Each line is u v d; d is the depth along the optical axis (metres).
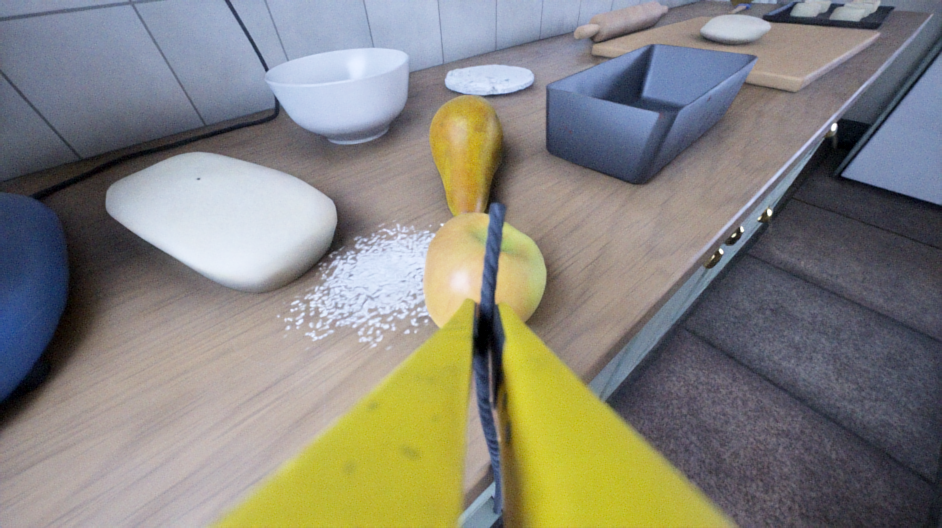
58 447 0.157
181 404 0.170
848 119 2.064
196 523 0.132
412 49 0.619
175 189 0.231
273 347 0.193
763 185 0.289
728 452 0.908
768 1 1.716
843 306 1.237
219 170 0.249
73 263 0.262
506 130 0.407
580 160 0.324
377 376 0.176
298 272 0.228
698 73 0.395
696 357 1.122
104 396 0.175
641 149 0.271
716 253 0.433
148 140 0.450
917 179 1.605
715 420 0.971
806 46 0.562
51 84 0.371
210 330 0.205
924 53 1.728
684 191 0.288
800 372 1.061
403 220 0.279
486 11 0.674
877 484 0.831
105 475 0.147
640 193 0.290
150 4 0.388
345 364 0.182
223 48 0.450
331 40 0.528
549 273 0.225
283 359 0.187
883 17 0.805
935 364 1.050
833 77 0.494
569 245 0.244
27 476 0.148
